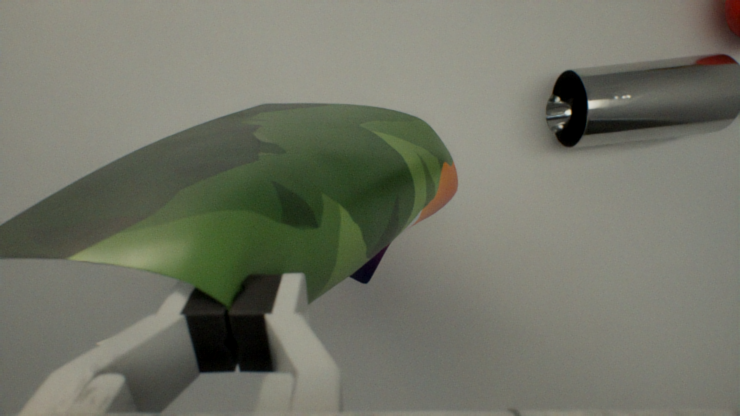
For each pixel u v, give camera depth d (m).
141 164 0.164
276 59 0.350
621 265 0.347
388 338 0.364
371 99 0.348
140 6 0.354
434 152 0.256
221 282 0.097
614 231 0.345
